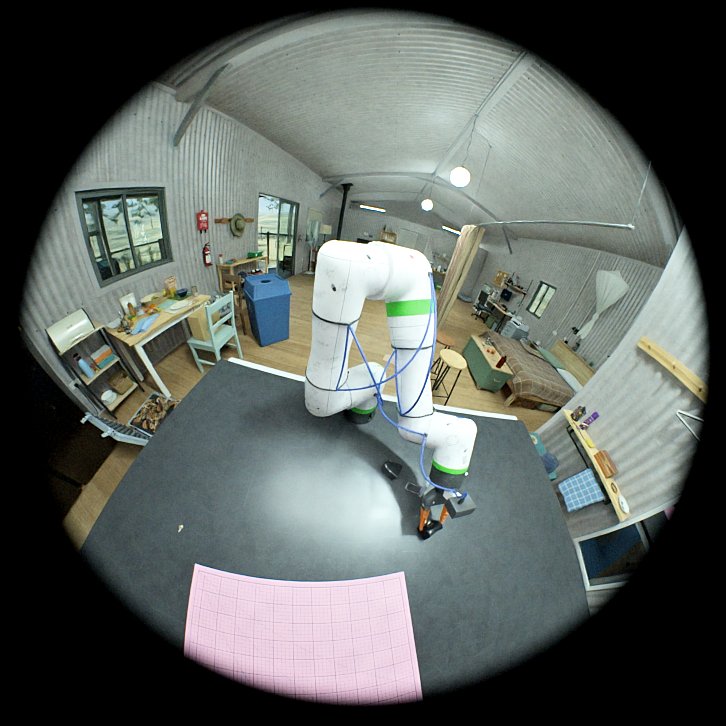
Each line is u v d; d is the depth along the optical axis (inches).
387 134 80.35
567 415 33.24
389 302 16.12
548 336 122.62
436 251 258.14
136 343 34.52
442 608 9.00
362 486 20.87
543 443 42.68
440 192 193.07
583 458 24.78
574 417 32.09
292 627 6.51
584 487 21.17
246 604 7.14
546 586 7.98
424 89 35.94
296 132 70.62
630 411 17.93
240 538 12.41
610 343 63.36
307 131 71.72
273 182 99.97
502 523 17.08
